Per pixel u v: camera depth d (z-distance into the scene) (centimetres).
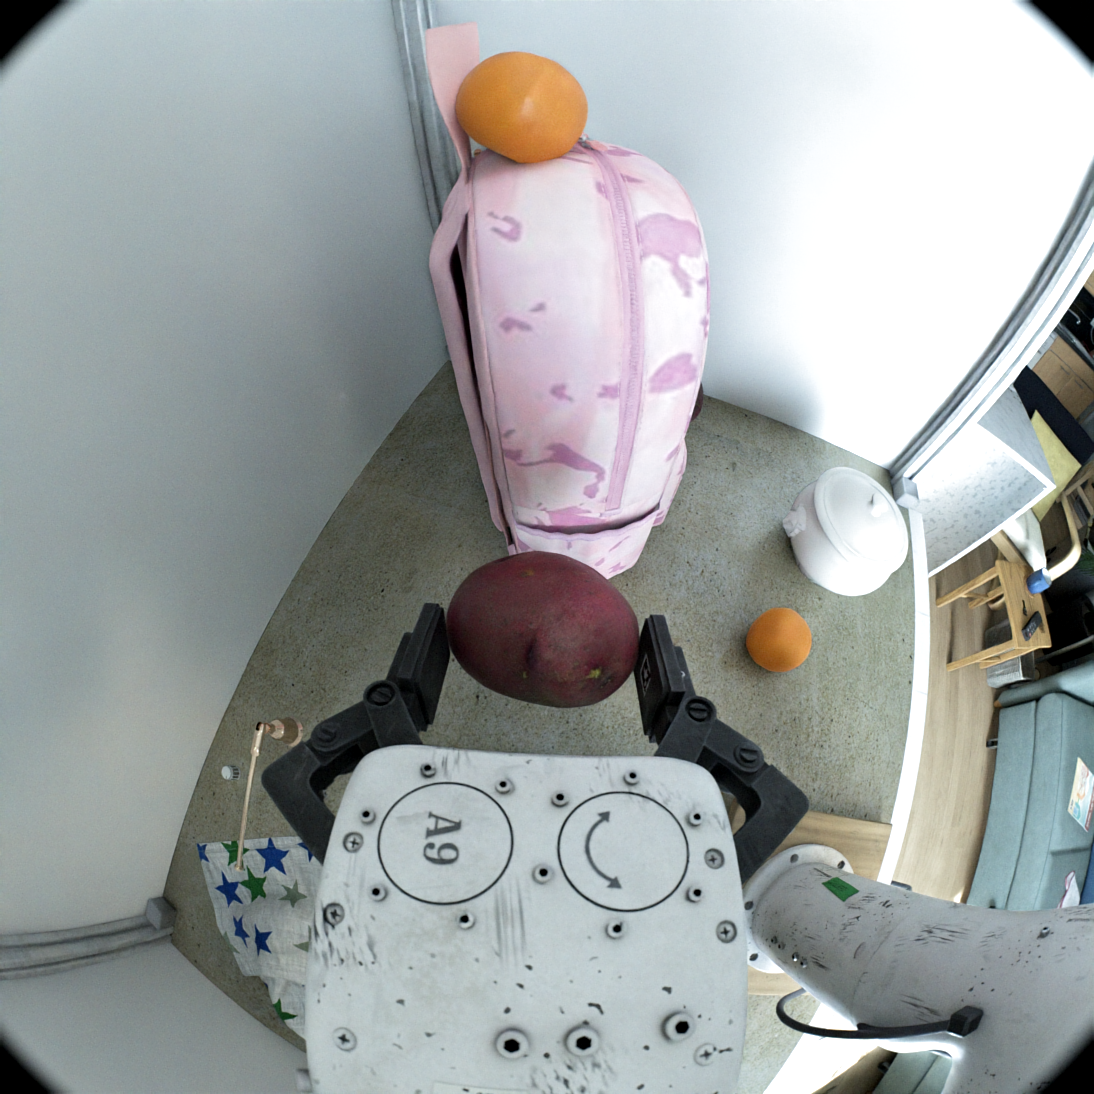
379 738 10.5
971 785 89.8
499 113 10.0
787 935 17.4
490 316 15.0
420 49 18.1
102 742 18.5
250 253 20.9
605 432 18.7
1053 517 142.7
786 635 30.1
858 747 30.1
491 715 33.7
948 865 77.2
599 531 27.3
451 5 14.6
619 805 8.5
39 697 13.0
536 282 14.0
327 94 16.8
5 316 6.3
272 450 31.8
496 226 13.3
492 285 14.2
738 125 20.6
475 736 32.9
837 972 11.3
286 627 37.4
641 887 6.6
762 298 35.1
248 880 25.3
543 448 19.8
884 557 29.3
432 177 32.4
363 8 11.8
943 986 5.1
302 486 37.2
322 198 23.7
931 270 22.1
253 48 8.8
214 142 12.5
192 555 26.4
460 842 7.4
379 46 16.4
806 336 36.3
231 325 22.6
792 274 31.2
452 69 9.8
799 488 43.3
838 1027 54.5
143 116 6.8
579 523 26.2
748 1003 19.6
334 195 24.6
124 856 18.8
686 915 6.1
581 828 7.9
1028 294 16.1
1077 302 97.0
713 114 20.5
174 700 26.4
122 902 16.8
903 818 26.2
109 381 15.1
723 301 37.6
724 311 38.6
